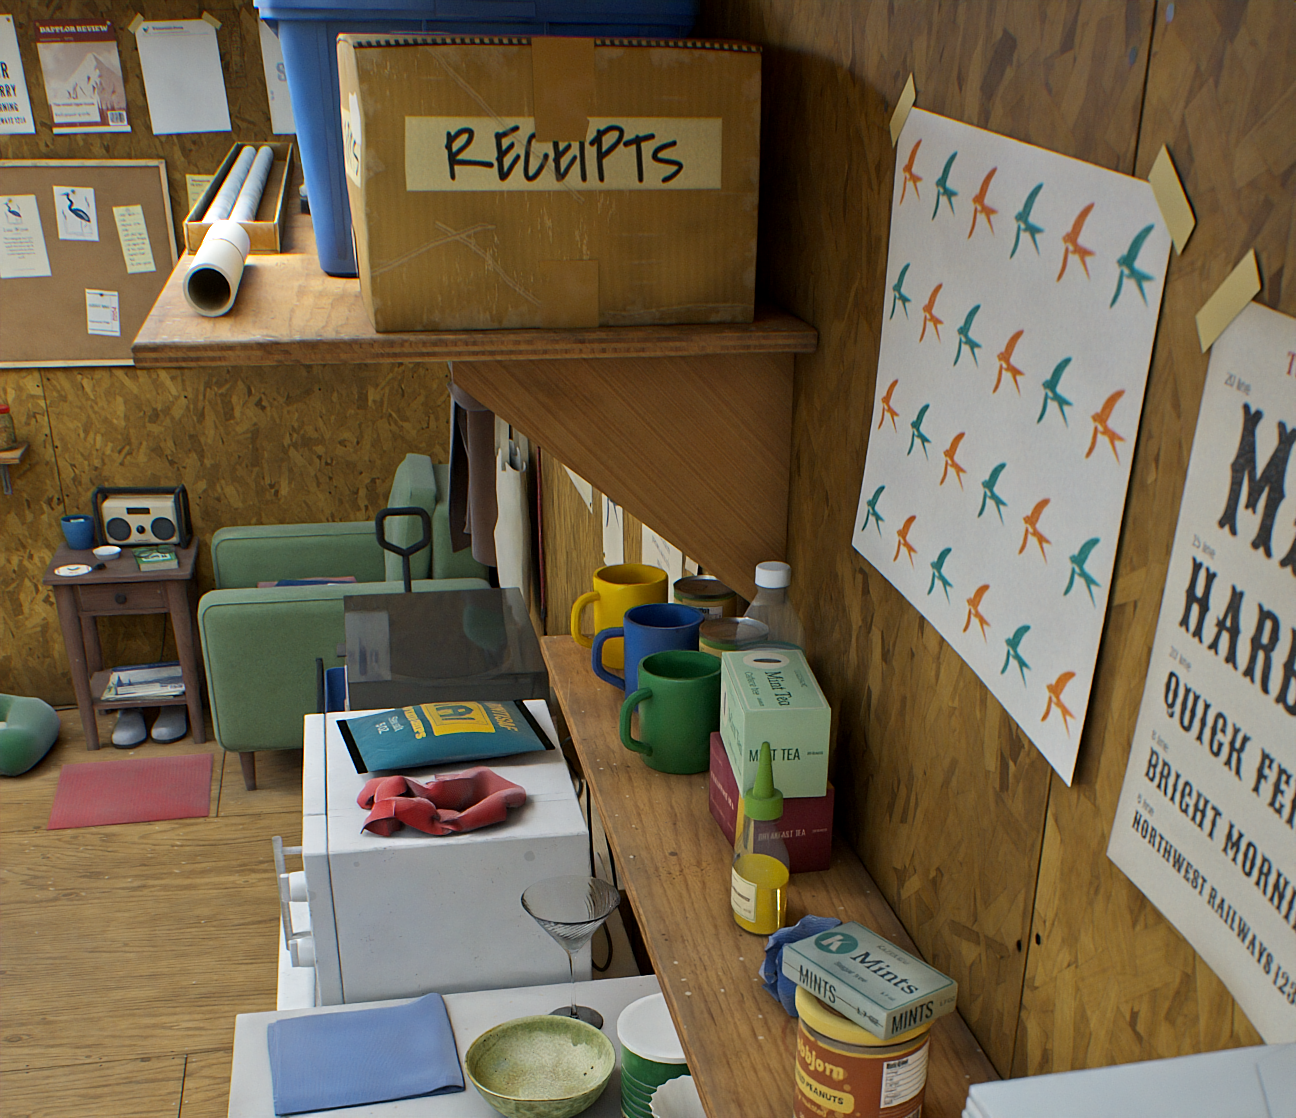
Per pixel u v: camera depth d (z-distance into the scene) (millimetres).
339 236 1517
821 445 1347
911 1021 930
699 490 1442
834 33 1217
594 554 2738
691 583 1666
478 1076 1830
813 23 1266
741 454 1433
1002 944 1041
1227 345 710
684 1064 1714
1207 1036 785
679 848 1348
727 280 1320
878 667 1247
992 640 1006
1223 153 702
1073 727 894
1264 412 685
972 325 994
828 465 1332
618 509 2432
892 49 1096
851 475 1272
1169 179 746
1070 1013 944
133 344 1226
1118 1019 881
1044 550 919
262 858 4334
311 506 5115
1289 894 695
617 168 1256
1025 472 936
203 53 4457
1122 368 807
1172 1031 820
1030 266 906
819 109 1270
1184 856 786
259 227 1677
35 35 4358
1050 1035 976
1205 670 751
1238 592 718
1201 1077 552
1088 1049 923
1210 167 713
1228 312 706
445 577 4595
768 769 1176
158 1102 3353
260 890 4175
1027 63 889
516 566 3475
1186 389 751
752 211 1299
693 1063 1074
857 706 1311
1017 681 970
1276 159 663
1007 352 947
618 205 1270
